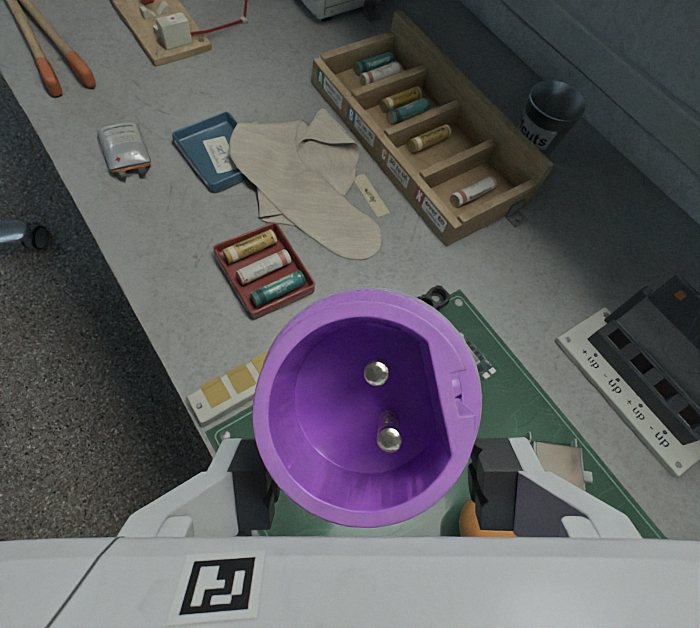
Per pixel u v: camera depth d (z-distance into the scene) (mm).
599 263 688
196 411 522
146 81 745
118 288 1579
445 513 518
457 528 513
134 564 87
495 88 825
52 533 1264
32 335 1482
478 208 649
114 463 1351
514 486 125
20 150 1771
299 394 135
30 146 1784
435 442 126
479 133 727
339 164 704
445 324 128
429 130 737
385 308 105
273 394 109
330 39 833
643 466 566
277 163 689
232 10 838
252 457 131
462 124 748
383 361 117
